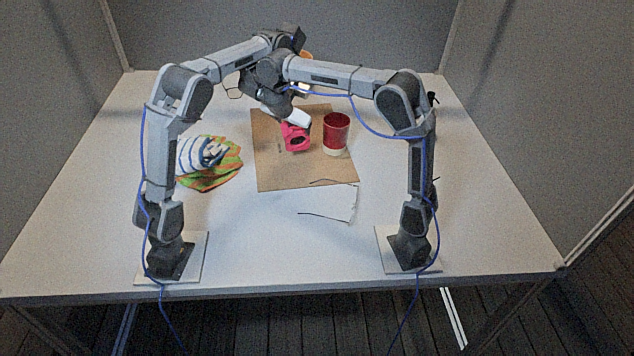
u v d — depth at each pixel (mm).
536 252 892
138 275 780
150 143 649
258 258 838
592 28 786
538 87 959
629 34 701
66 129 1043
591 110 793
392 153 1144
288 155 1104
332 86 681
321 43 1424
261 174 1037
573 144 845
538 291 946
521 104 1031
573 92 842
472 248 891
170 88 640
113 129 1157
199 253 828
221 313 1606
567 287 1795
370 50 1461
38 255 813
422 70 1544
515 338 1594
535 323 1649
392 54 1481
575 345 1585
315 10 1333
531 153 992
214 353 1483
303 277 808
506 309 1056
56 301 766
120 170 1024
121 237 860
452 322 1406
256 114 1253
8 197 821
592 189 794
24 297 745
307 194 995
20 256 808
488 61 1195
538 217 969
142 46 1374
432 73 1554
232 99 1322
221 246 856
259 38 795
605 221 745
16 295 742
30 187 892
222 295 827
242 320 1589
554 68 900
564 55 867
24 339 1489
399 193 1016
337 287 822
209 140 1070
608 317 1690
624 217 720
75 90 1091
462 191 1035
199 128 1185
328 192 1004
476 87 1274
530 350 1559
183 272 791
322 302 1669
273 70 723
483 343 1187
